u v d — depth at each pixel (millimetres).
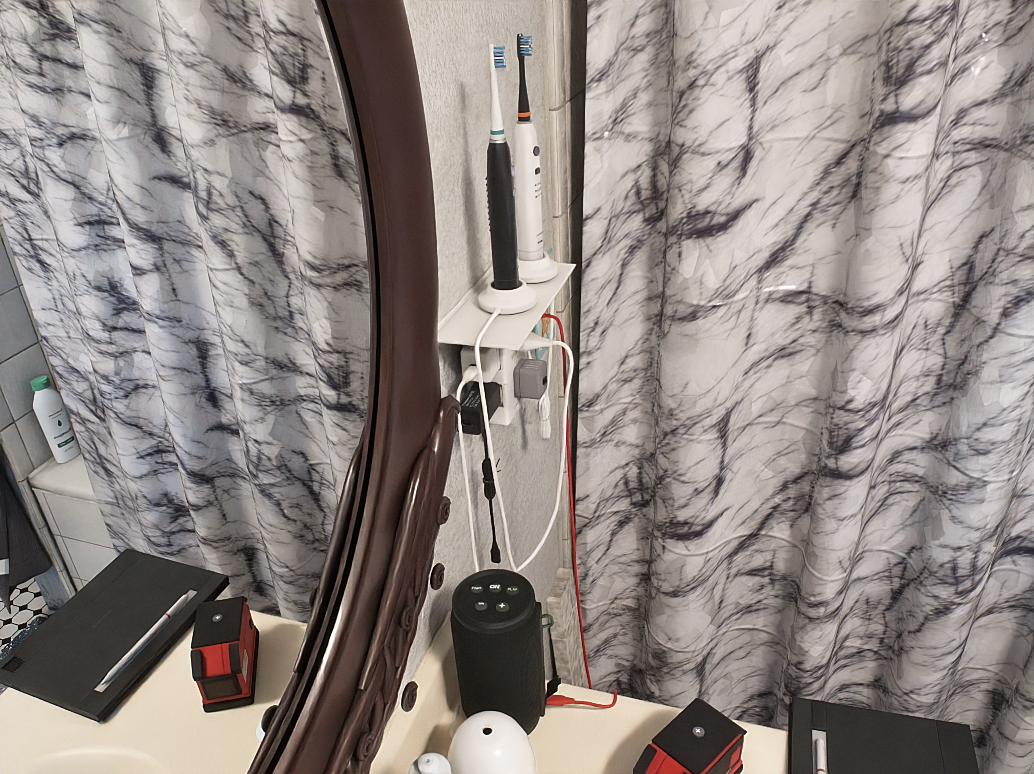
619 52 1111
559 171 1160
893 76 958
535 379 909
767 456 1333
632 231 1249
